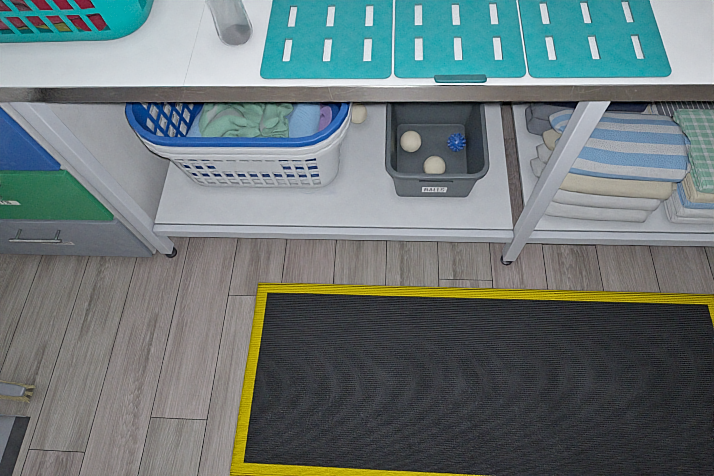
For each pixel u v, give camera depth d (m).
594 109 0.954
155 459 1.451
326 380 1.517
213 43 0.937
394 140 1.565
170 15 0.979
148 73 0.912
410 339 1.559
